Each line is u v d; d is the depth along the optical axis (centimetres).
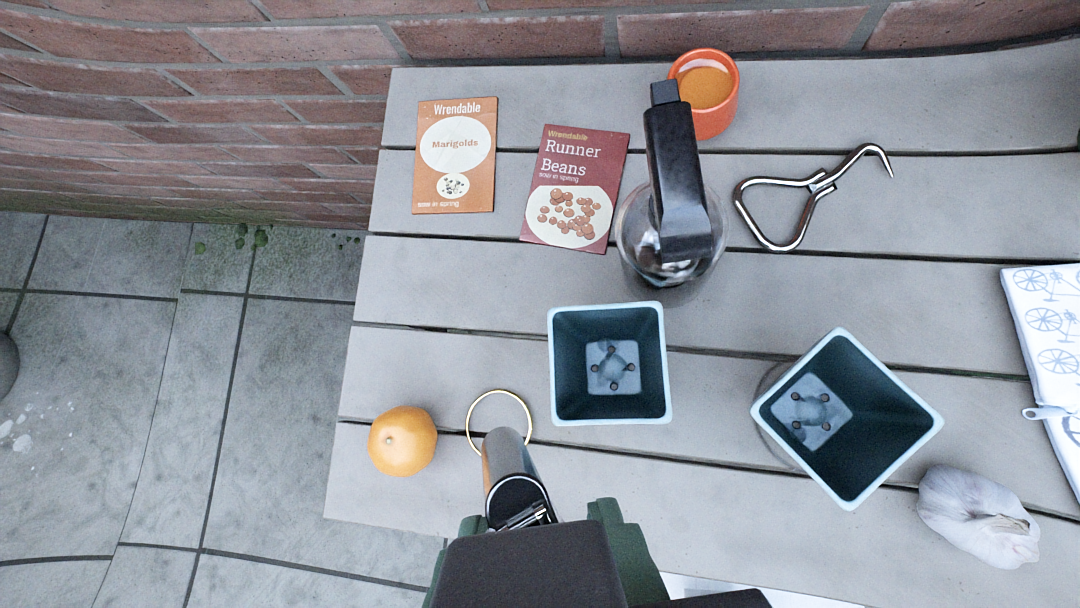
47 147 103.1
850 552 43.6
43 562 139.2
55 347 150.5
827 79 50.8
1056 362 42.0
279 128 82.6
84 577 136.7
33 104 84.6
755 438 46.4
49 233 157.5
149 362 144.9
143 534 136.1
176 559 133.4
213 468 136.2
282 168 100.5
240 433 136.6
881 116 49.3
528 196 54.0
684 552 45.8
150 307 148.0
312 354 136.9
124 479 139.8
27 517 141.9
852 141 49.3
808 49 52.8
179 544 134.0
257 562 129.9
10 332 153.3
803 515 44.7
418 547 123.7
